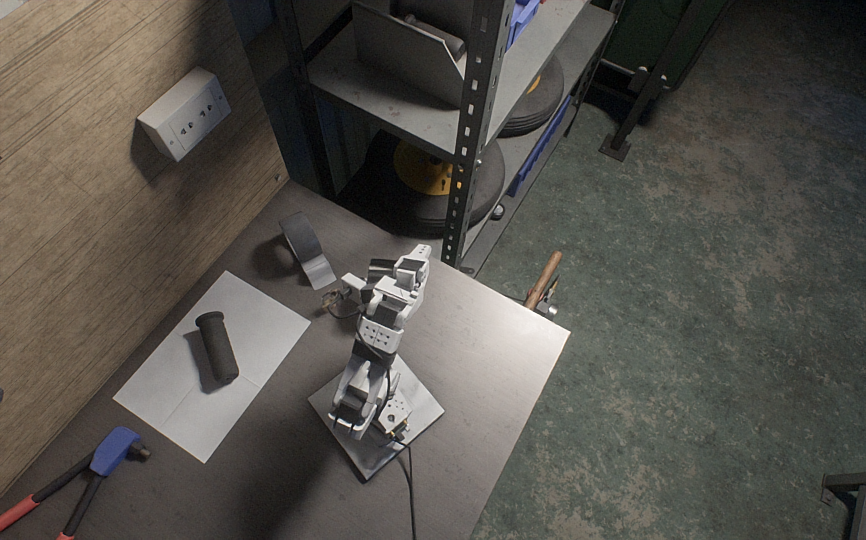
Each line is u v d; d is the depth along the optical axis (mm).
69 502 802
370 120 946
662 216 2120
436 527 810
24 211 603
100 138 645
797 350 1880
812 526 1614
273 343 932
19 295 652
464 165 897
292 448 853
